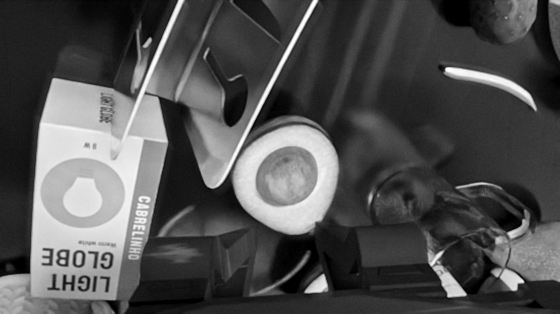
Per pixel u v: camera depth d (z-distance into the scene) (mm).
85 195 236
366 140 368
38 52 241
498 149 433
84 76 259
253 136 294
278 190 299
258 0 276
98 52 255
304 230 349
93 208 242
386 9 312
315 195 334
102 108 242
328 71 322
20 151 266
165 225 338
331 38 309
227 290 172
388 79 344
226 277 146
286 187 298
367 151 374
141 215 256
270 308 90
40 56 242
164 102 288
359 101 345
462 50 355
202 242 130
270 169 297
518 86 390
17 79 244
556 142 462
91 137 221
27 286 293
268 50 199
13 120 255
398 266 133
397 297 94
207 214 348
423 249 135
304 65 312
